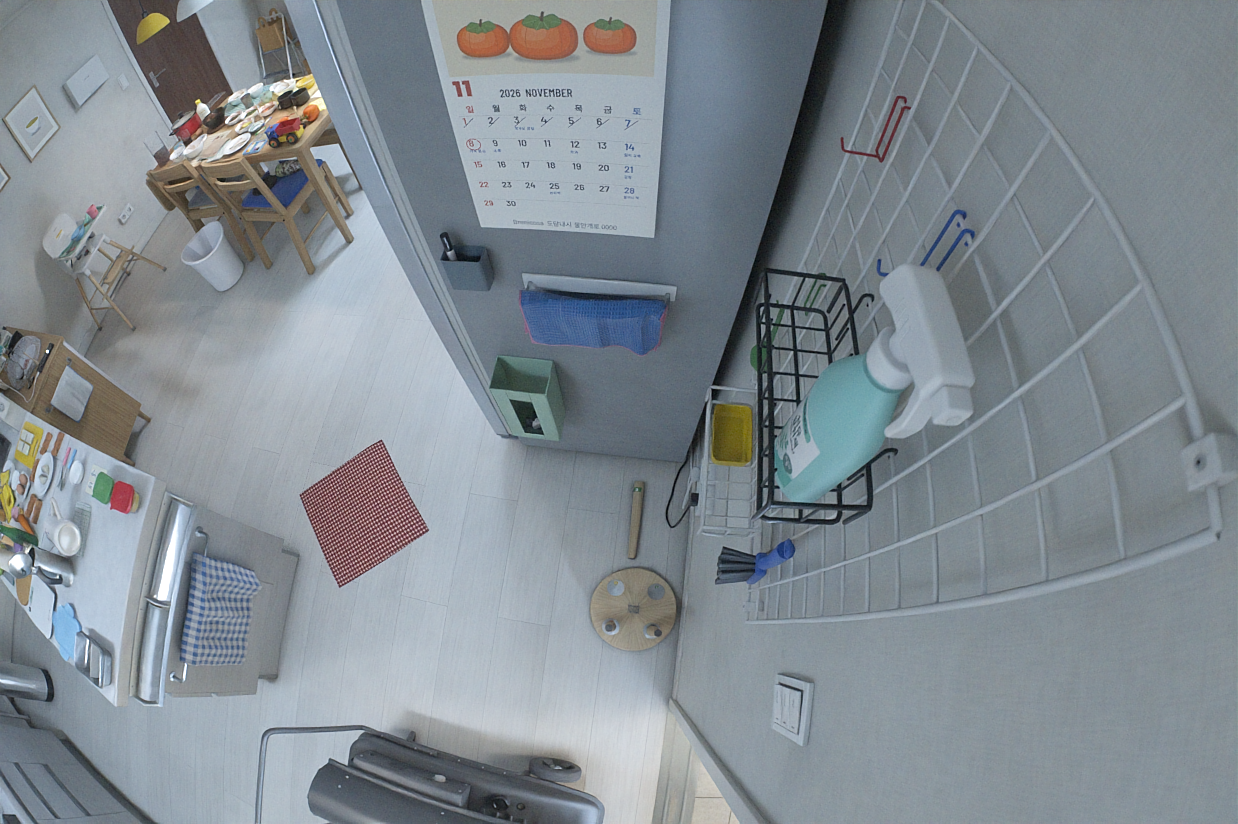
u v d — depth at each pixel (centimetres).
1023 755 13.9
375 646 150.6
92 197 195.6
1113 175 14.1
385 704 140.1
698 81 55.2
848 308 44.1
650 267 89.6
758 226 76.7
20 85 95.7
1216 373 8.7
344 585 160.9
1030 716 14.8
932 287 21.7
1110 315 13.4
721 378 145.2
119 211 225.9
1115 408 14.7
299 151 184.6
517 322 111.2
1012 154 22.3
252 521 170.3
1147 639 9.6
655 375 125.9
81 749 91.5
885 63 39.5
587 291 97.2
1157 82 9.5
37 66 103.2
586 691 146.6
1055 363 17.0
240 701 131.8
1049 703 13.9
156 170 171.3
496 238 86.7
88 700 109.6
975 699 19.7
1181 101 8.4
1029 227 19.3
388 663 147.9
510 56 52.8
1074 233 17.6
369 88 58.0
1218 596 6.7
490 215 79.5
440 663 149.4
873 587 37.1
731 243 81.2
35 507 80.3
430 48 52.7
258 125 190.1
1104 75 12.9
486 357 127.8
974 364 27.5
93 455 93.3
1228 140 6.4
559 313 94.5
